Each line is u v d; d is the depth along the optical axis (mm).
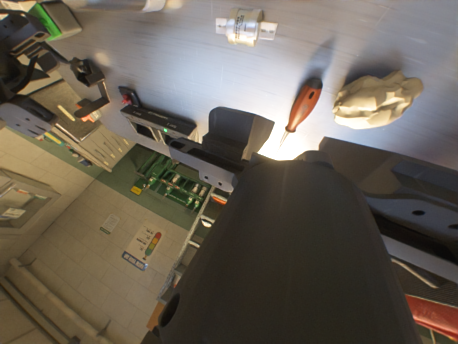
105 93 326
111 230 1809
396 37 92
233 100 208
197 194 2077
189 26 146
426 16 78
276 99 178
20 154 1248
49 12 160
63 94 1043
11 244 1392
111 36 193
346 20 97
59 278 1450
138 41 184
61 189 1749
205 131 300
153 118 297
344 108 123
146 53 196
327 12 98
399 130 140
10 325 1079
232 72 173
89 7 145
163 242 1801
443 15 75
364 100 109
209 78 193
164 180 2115
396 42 94
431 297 134
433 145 135
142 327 1312
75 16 185
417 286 148
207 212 2081
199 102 238
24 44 132
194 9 131
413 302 147
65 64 193
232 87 190
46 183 1557
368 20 92
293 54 131
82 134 1310
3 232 1121
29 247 1578
